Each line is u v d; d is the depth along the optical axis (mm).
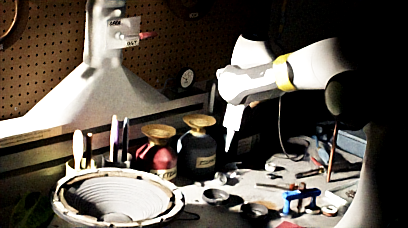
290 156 2428
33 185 1962
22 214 1761
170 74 2350
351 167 2339
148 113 2170
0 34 1877
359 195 1530
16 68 1943
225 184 2181
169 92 2288
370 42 3184
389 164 1469
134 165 2206
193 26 2359
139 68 2251
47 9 1957
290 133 2629
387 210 1497
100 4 1951
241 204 2066
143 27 2214
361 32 3111
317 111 2775
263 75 1728
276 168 2325
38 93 2017
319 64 1617
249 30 2553
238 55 1913
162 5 2241
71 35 2038
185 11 2203
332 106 1503
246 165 2327
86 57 2012
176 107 2244
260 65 1737
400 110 1510
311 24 2846
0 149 1889
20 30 1830
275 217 2009
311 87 1678
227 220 1969
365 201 1513
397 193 1487
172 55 2332
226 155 2369
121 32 1992
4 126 1904
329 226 1984
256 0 2533
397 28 3219
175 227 1907
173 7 2167
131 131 2143
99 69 2004
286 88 1701
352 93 1471
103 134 2071
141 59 2246
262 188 2152
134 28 2020
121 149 2137
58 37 2009
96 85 1999
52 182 2005
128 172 1861
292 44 2798
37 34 1958
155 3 2219
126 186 1832
